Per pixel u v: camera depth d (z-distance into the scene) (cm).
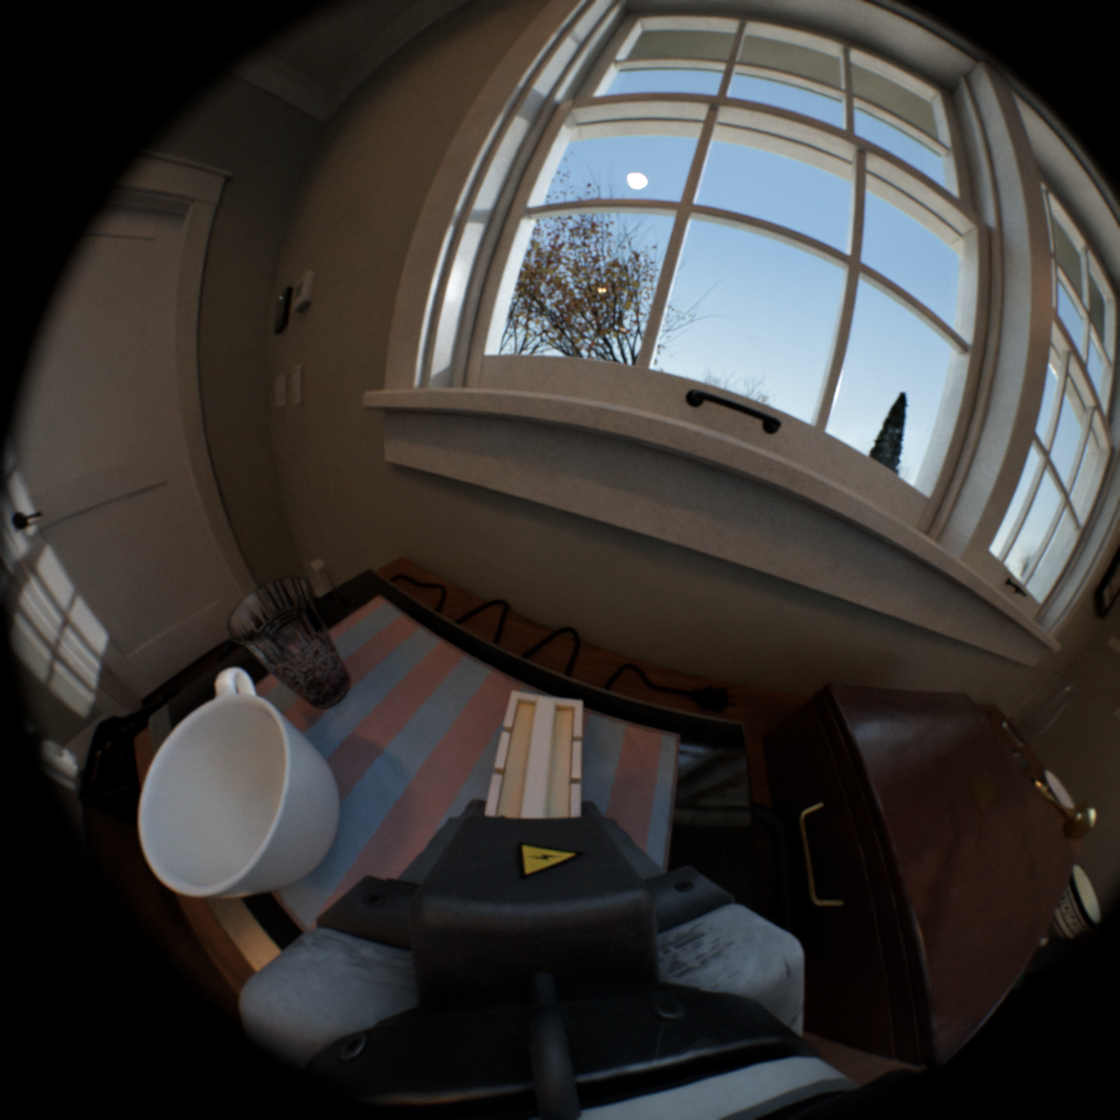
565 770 10.8
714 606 27.9
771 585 25.3
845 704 14.2
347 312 20.5
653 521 23.8
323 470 38.5
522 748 11.3
